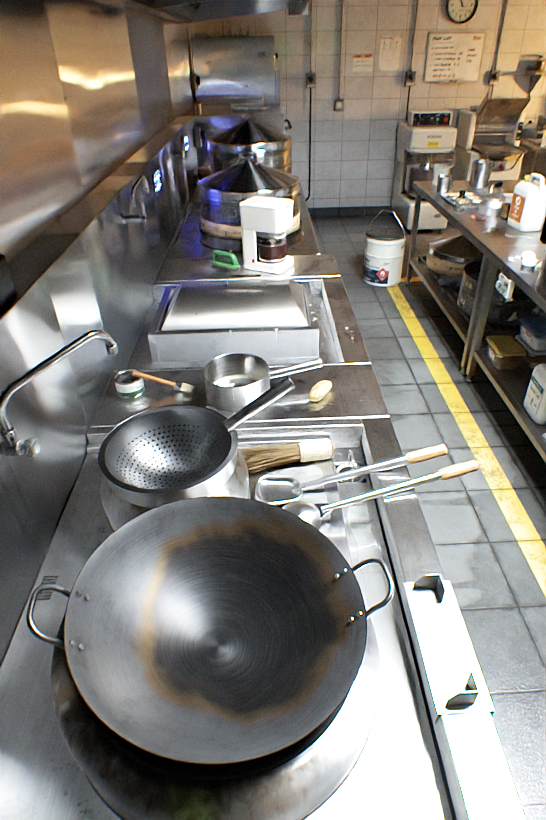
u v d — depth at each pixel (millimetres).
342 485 1357
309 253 2612
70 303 1349
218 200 2539
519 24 5049
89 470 1375
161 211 2580
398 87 5348
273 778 688
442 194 3516
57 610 1032
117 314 1773
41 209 1455
